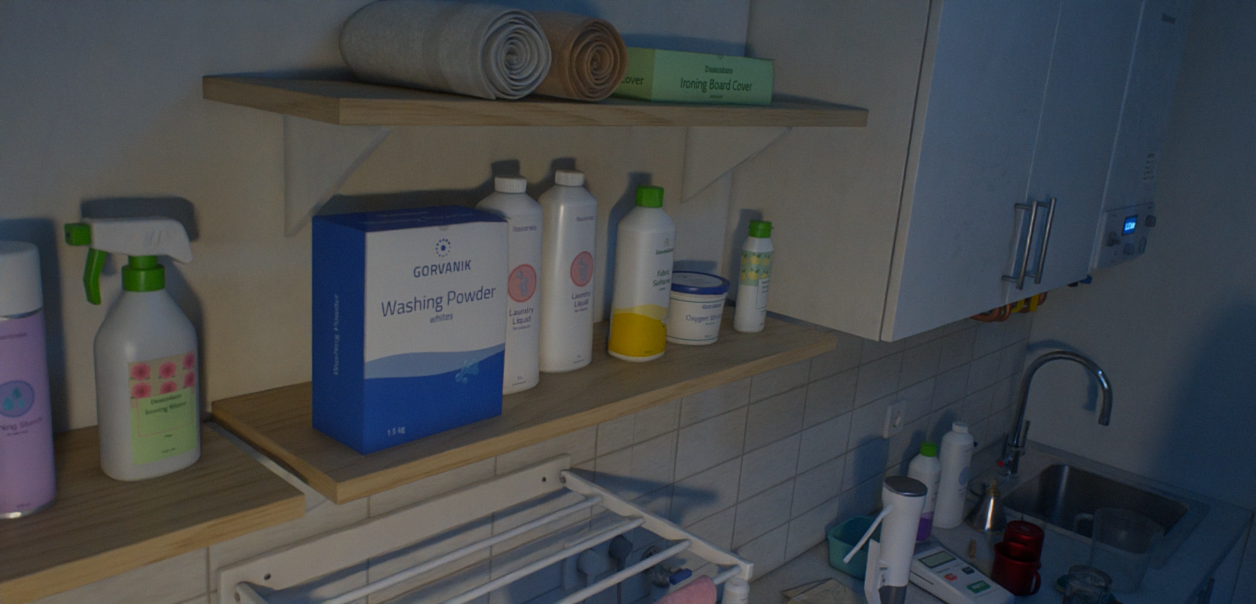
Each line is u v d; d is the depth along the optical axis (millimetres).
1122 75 1908
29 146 835
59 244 870
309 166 973
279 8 968
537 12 993
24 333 722
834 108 1361
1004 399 2757
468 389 989
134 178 904
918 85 1348
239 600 1047
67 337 893
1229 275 2429
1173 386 2549
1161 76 2231
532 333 1102
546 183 1287
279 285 1037
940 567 1949
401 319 904
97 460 854
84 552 707
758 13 1505
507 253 989
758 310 1418
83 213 879
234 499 804
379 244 867
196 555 1030
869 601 1629
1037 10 1537
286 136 997
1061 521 2680
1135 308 2588
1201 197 2449
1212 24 2385
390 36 949
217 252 979
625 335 1239
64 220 869
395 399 920
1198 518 2376
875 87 1386
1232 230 2412
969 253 1559
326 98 778
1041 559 2115
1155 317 2558
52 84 837
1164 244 2521
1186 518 2375
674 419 1608
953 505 2211
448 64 893
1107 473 2614
